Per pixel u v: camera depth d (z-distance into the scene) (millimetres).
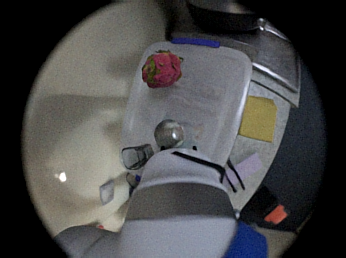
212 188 51
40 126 85
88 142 217
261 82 274
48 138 108
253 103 296
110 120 266
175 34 246
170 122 164
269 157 311
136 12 124
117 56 182
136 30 170
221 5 90
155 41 254
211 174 80
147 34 209
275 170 980
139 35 190
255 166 333
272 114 274
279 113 269
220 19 139
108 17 87
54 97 97
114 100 249
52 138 118
